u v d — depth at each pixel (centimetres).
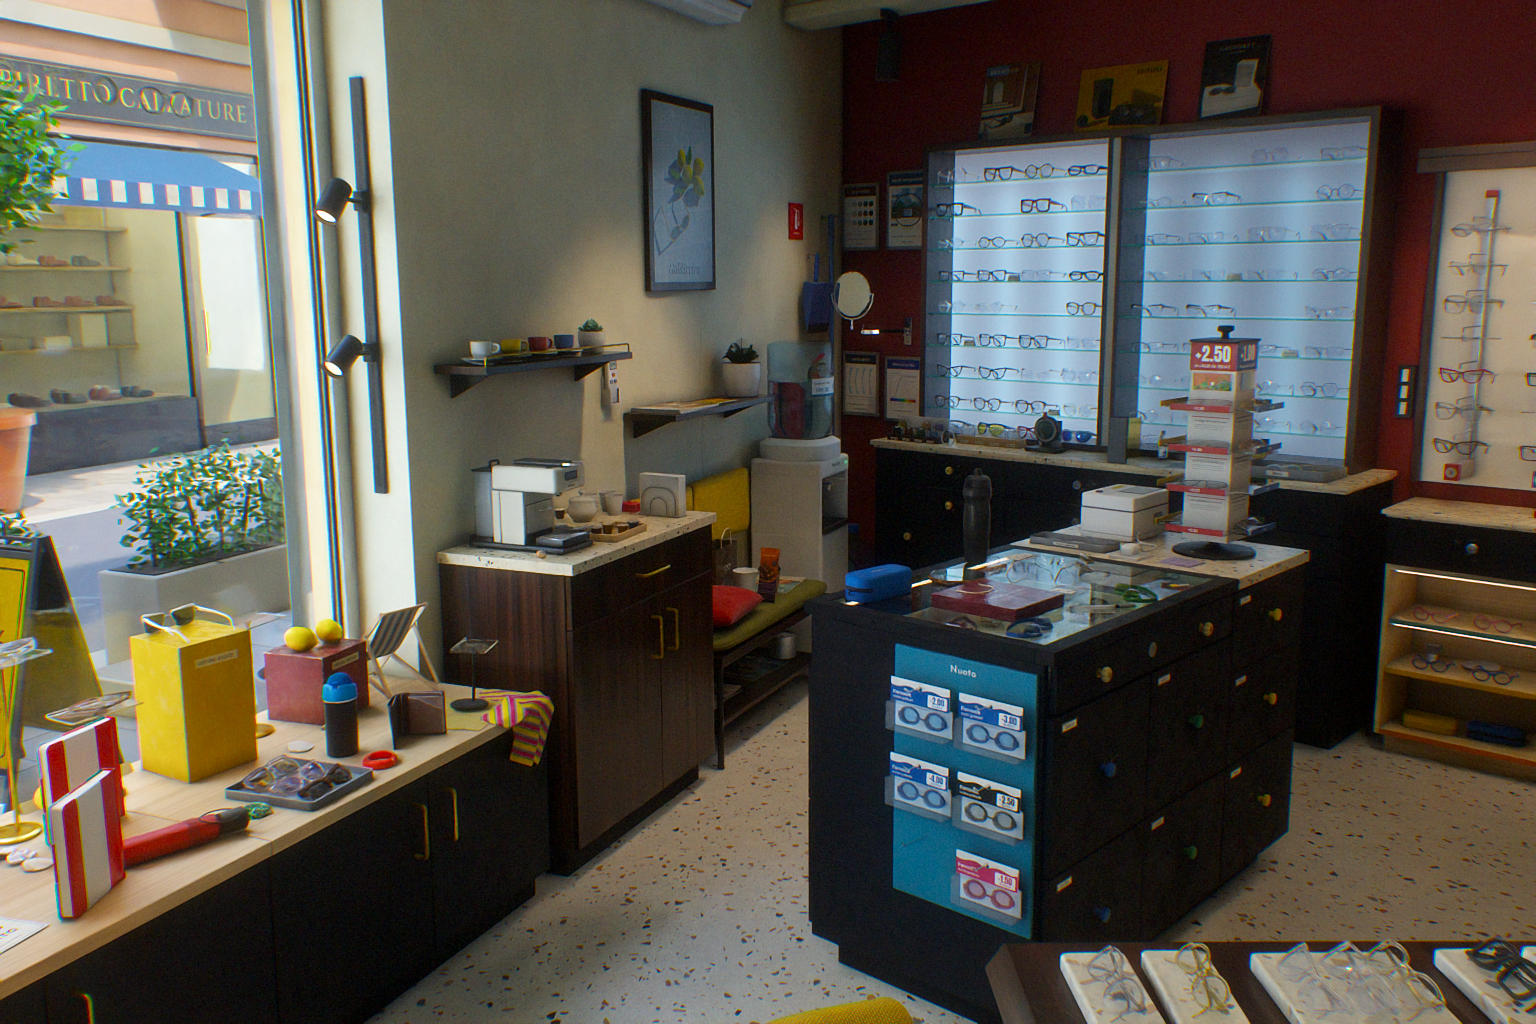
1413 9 446.4
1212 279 499.9
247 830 262.0
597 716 363.0
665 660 397.0
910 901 296.0
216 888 246.9
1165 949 173.9
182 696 282.8
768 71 533.9
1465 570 428.3
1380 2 452.8
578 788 356.5
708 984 309.3
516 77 380.7
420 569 356.0
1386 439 469.5
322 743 310.1
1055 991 163.9
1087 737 277.2
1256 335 491.6
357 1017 292.7
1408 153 452.9
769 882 360.5
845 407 628.5
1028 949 173.9
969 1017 294.3
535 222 393.7
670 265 465.8
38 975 213.4
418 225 346.2
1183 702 310.3
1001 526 527.8
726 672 497.8
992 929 281.8
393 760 295.3
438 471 360.1
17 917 227.9
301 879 266.8
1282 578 346.8
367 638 337.5
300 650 323.9
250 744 298.1
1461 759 443.5
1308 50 470.0
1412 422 463.1
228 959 250.8
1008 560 361.8
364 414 352.0
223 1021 250.9
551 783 359.1
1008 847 274.7
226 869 247.1
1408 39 448.5
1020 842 272.5
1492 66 433.3
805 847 382.3
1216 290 499.4
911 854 292.4
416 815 298.3
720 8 463.1
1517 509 439.8
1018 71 545.4
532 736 333.8
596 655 360.4
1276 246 482.6
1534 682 434.8
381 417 348.8
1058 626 327.6
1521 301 434.7
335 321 347.7
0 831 260.3
